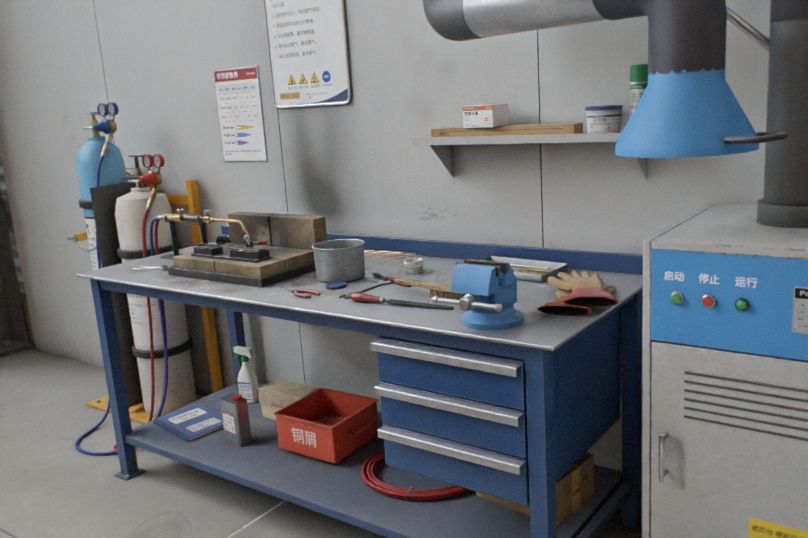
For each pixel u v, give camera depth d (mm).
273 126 3220
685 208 2282
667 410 1818
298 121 3130
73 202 4266
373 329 2144
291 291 2437
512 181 2607
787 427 1661
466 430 2013
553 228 2554
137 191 3497
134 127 3788
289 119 3157
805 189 1763
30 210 4565
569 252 2494
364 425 2797
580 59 2374
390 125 2859
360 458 2742
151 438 3028
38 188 4456
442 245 2788
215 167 3495
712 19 1570
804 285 1581
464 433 2019
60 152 4234
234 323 3500
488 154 2639
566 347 2066
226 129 3390
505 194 2634
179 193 3691
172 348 3594
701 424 1776
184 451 2893
